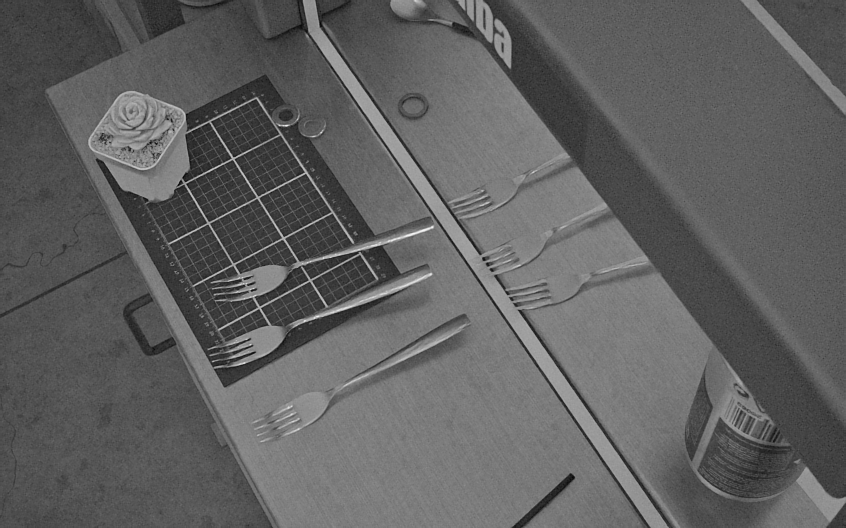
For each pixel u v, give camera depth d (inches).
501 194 45.96
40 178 85.26
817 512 40.05
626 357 42.88
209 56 49.68
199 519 73.58
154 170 44.19
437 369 42.98
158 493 74.43
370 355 43.33
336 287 44.51
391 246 45.30
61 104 48.92
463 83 48.51
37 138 86.83
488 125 47.55
